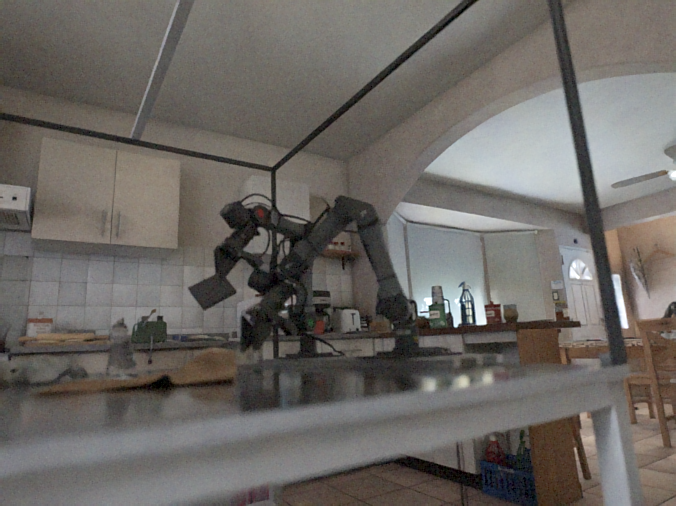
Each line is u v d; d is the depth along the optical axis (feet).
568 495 7.095
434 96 10.136
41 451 0.937
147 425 1.083
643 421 13.326
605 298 2.512
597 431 2.377
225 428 1.159
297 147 6.120
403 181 11.367
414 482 8.572
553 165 14.538
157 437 1.066
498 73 8.719
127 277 9.485
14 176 8.753
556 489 6.967
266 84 9.383
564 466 7.191
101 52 8.145
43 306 8.560
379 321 11.679
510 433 8.420
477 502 7.348
